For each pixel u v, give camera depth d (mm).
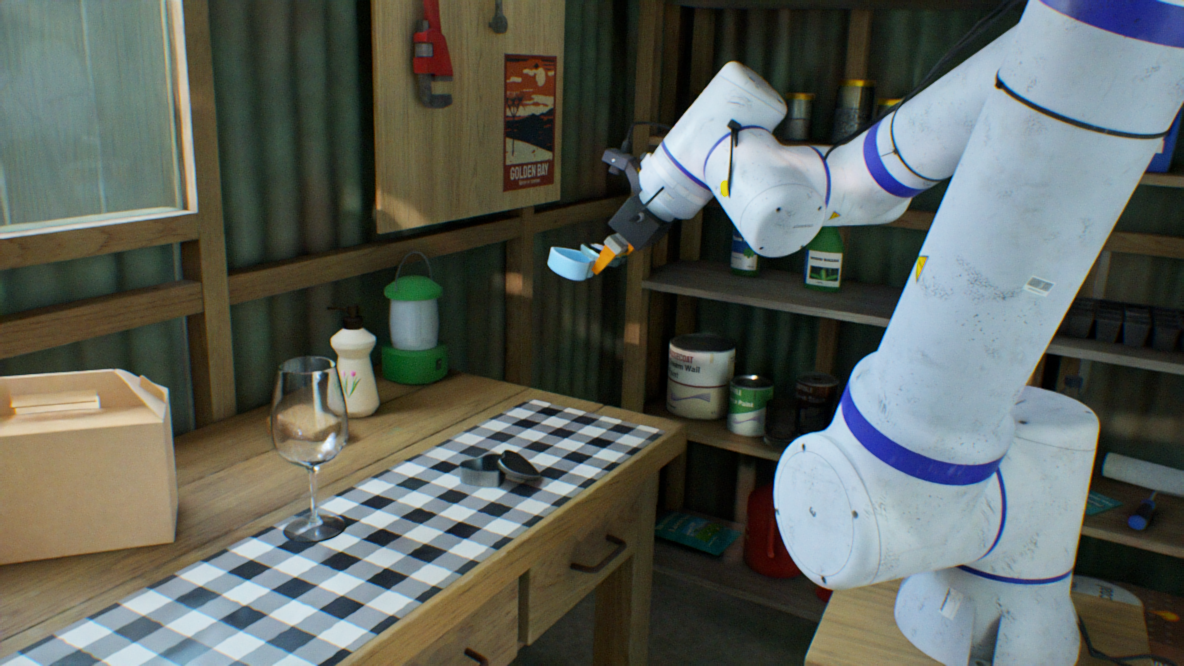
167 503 1075
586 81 2347
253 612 958
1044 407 1024
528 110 2030
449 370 1730
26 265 1171
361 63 1687
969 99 969
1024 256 752
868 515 891
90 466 1036
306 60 1573
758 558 2546
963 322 800
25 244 1166
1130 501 2142
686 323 2740
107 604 965
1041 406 1027
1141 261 2223
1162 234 2193
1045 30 691
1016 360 810
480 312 2104
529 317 2191
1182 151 2142
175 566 1040
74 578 1010
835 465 920
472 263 2065
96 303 1267
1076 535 1018
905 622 1094
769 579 2535
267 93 1519
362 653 901
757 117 1174
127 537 1070
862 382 908
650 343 2875
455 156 1842
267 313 1576
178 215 1346
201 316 1419
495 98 1923
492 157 1947
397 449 1372
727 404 2571
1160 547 1950
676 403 2564
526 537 1133
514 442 1410
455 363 2062
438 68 1676
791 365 2726
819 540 953
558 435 1443
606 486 1296
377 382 1652
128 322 1309
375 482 1260
